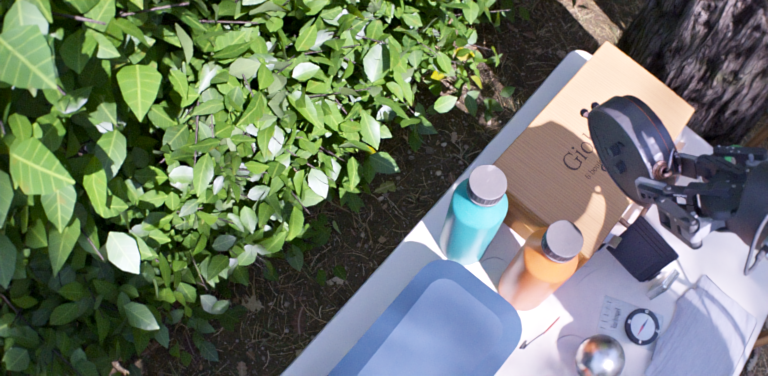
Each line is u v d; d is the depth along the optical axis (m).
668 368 0.774
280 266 1.593
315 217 1.629
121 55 0.540
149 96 0.468
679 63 1.084
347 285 1.577
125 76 0.465
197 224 1.065
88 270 0.810
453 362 0.676
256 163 0.929
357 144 1.040
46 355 0.720
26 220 0.443
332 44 0.899
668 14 1.057
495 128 1.777
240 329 1.517
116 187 0.665
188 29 0.860
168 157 0.986
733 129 1.140
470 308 0.702
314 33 0.824
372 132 1.051
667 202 0.465
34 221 0.461
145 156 0.979
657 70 1.166
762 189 0.386
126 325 0.897
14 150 0.399
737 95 1.032
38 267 0.770
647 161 0.501
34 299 0.767
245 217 0.971
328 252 1.612
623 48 1.349
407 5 1.136
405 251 0.853
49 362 0.785
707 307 0.810
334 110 1.023
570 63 0.995
